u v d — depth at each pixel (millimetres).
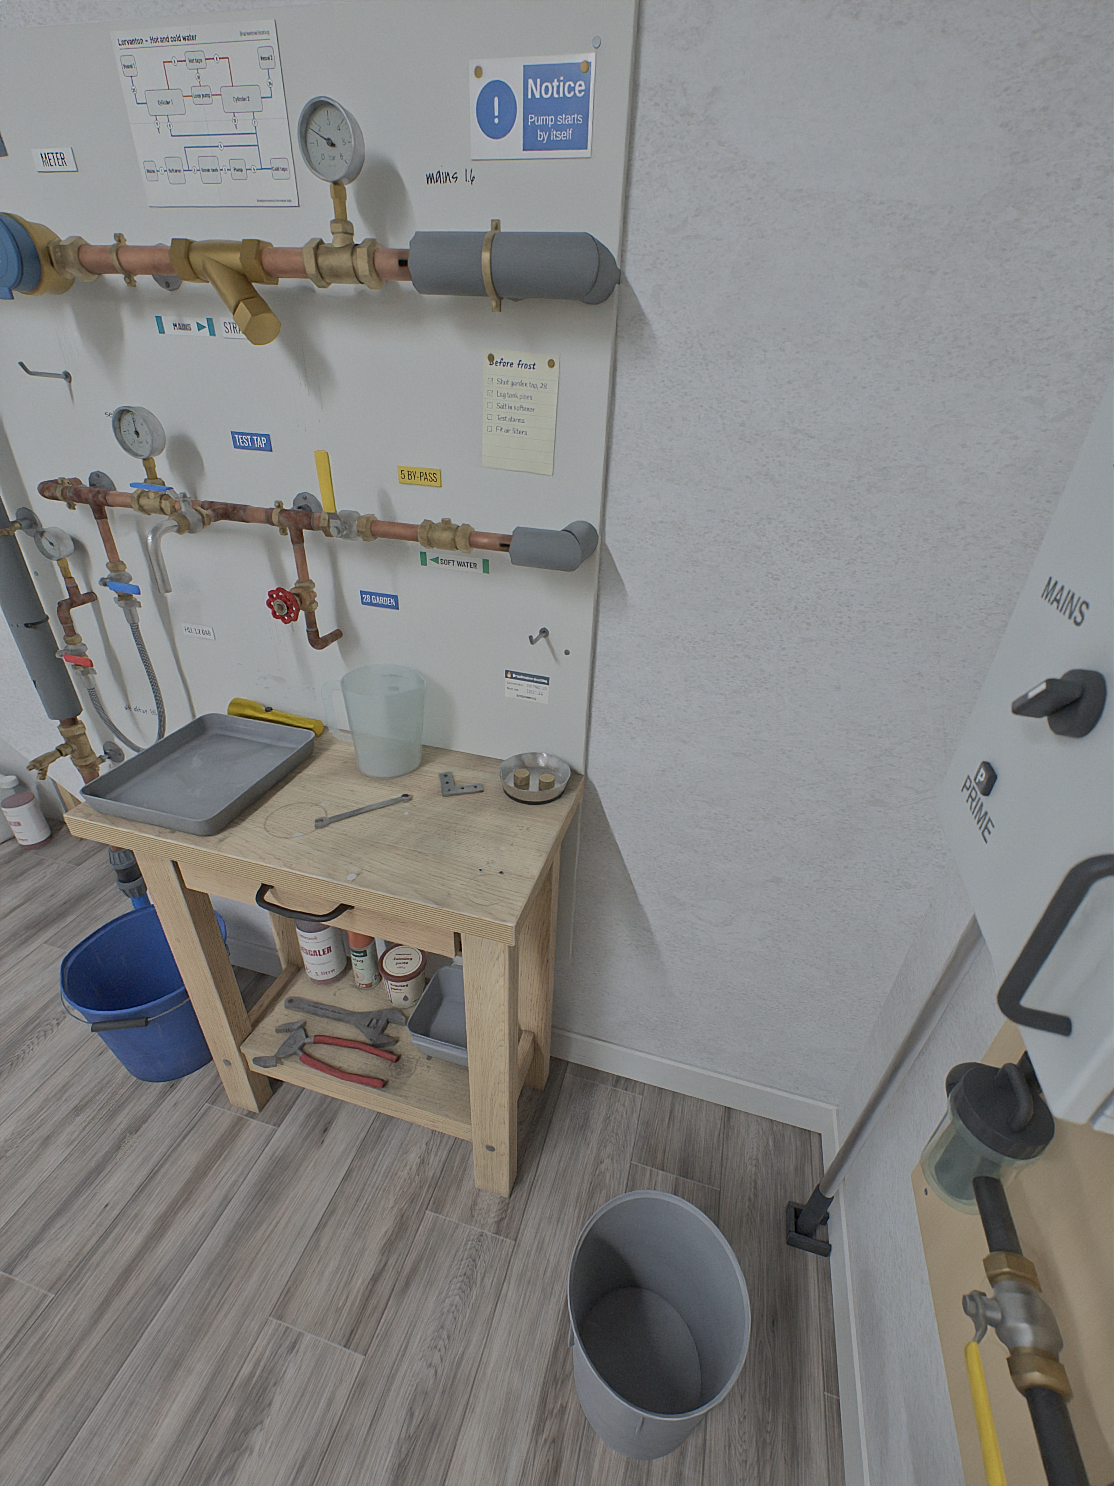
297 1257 1075
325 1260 1073
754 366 707
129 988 1395
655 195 659
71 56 726
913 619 788
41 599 1146
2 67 750
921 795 896
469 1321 1013
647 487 798
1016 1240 473
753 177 633
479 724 1020
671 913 1126
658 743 969
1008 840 408
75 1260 1057
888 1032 1049
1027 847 384
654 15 597
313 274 693
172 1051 1273
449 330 757
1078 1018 310
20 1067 1334
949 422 685
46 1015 1440
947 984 784
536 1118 1292
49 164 786
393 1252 1087
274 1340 983
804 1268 1093
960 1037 802
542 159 657
